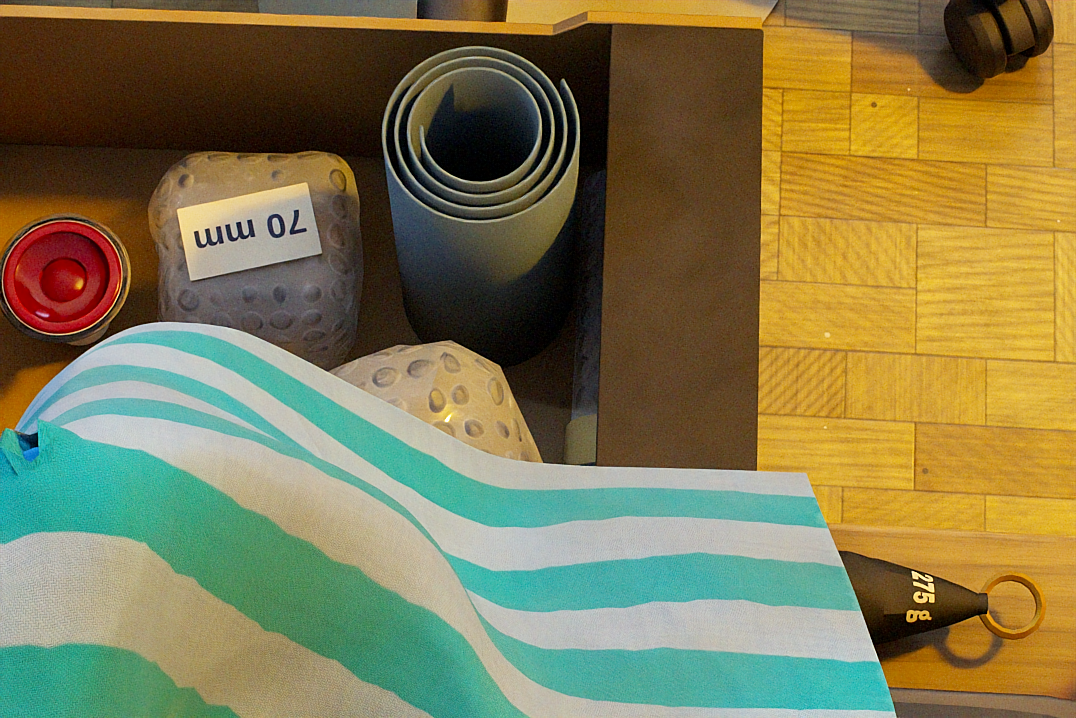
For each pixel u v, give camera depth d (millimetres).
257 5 1502
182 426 530
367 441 651
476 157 951
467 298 935
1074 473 1419
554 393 1006
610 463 865
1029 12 1451
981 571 671
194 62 959
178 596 514
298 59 953
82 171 1033
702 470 689
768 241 1459
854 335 1442
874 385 1434
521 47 936
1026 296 1450
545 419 1003
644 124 902
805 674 600
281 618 544
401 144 893
